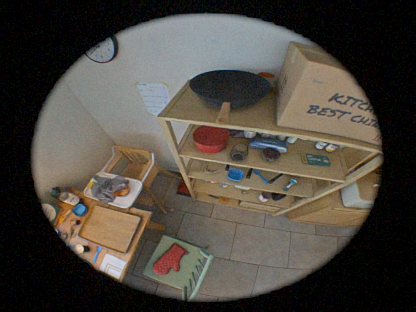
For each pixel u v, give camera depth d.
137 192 1.107
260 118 0.555
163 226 1.530
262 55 0.614
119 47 0.688
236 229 1.603
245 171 1.098
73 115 1.143
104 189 1.099
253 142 0.799
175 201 1.827
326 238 1.470
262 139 0.801
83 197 1.114
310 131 0.507
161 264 1.030
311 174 0.720
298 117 0.470
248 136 0.862
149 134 1.410
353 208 0.860
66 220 0.984
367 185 0.773
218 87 0.680
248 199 1.314
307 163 0.753
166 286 1.239
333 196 0.927
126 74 0.852
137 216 0.998
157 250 1.118
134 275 1.297
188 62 0.721
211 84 0.672
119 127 1.412
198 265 1.047
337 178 0.699
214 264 1.383
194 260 1.071
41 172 0.953
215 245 1.503
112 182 1.169
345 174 0.712
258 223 1.636
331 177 0.704
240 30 0.535
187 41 0.623
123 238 0.920
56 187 1.046
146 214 1.033
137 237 0.932
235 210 1.740
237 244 1.503
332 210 1.003
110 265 0.802
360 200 0.751
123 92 0.993
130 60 0.759
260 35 0.535
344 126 0.448
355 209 0.853
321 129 0.488
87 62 0.793
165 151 1.647
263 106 0.605
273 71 0.669
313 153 0.805
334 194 0.936
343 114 0.411
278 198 1.289
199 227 1.628
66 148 1.153
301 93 0.395
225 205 1.658
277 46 0.560
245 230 1.592
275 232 1.562
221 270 1.344
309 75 0.343
